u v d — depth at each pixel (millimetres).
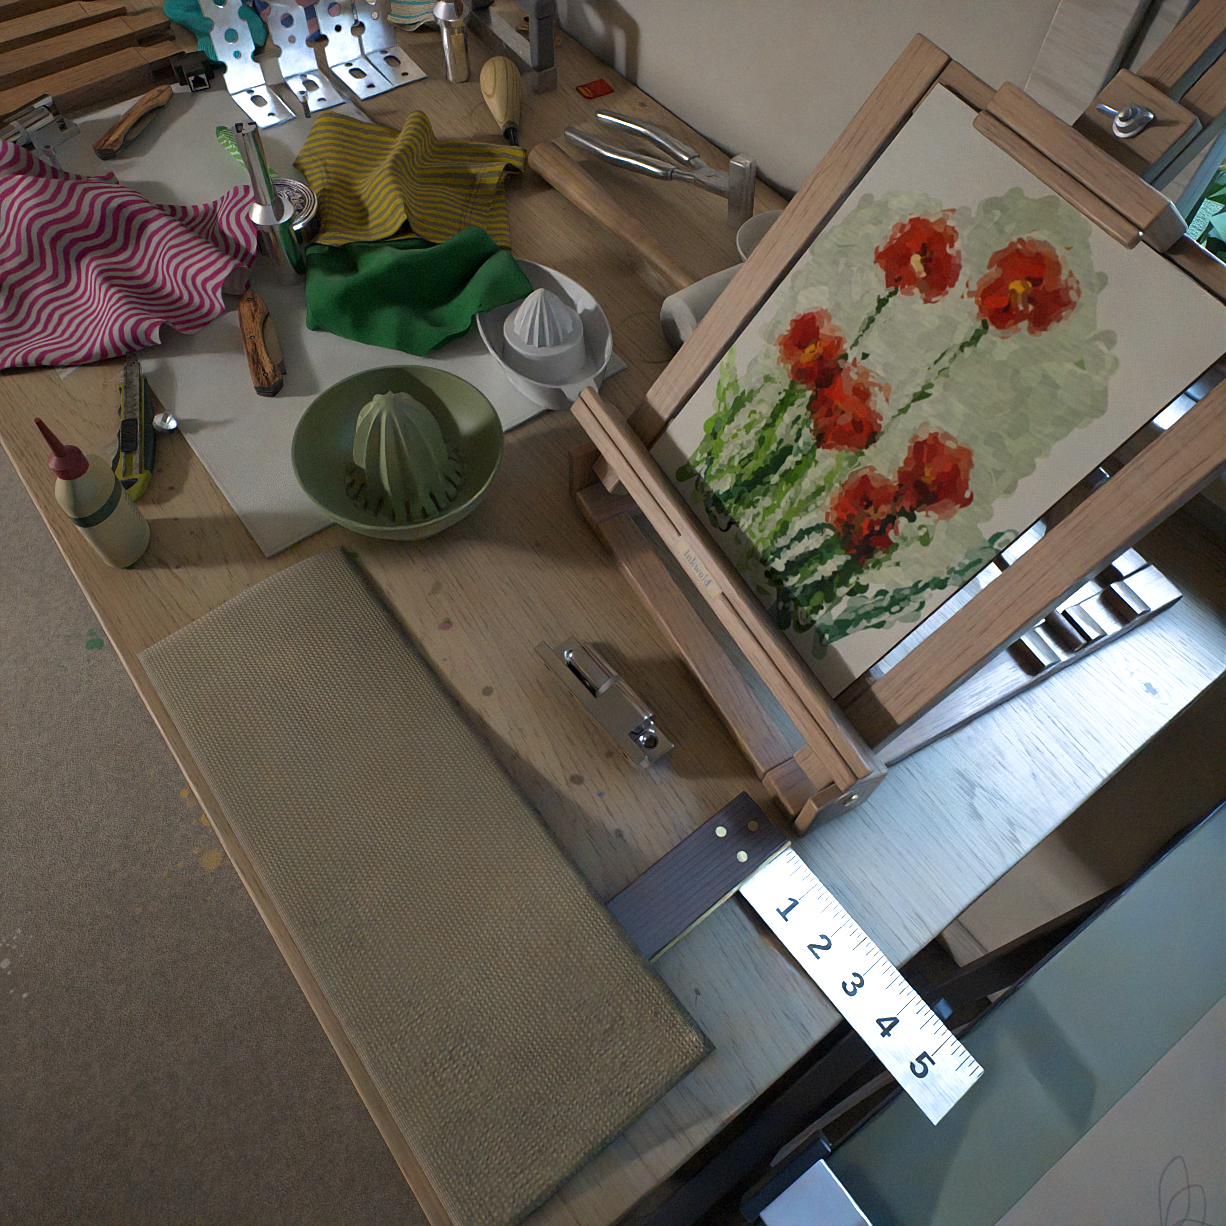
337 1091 1272
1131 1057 508
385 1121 467
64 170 853
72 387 719
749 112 840
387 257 734
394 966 501
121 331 715
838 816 549
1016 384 446
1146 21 545
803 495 524
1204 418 397
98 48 937
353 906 518
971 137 460
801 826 533
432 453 607
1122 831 933
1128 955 526
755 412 546
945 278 469
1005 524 449
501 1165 455
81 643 1622
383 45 966
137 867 1424
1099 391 421
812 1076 1245
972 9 625
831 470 513
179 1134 1243
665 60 895
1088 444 424
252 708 578
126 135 873
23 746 1522
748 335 549
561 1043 477
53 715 1551
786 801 541
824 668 516
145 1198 1205
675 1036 472
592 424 591
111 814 1466
